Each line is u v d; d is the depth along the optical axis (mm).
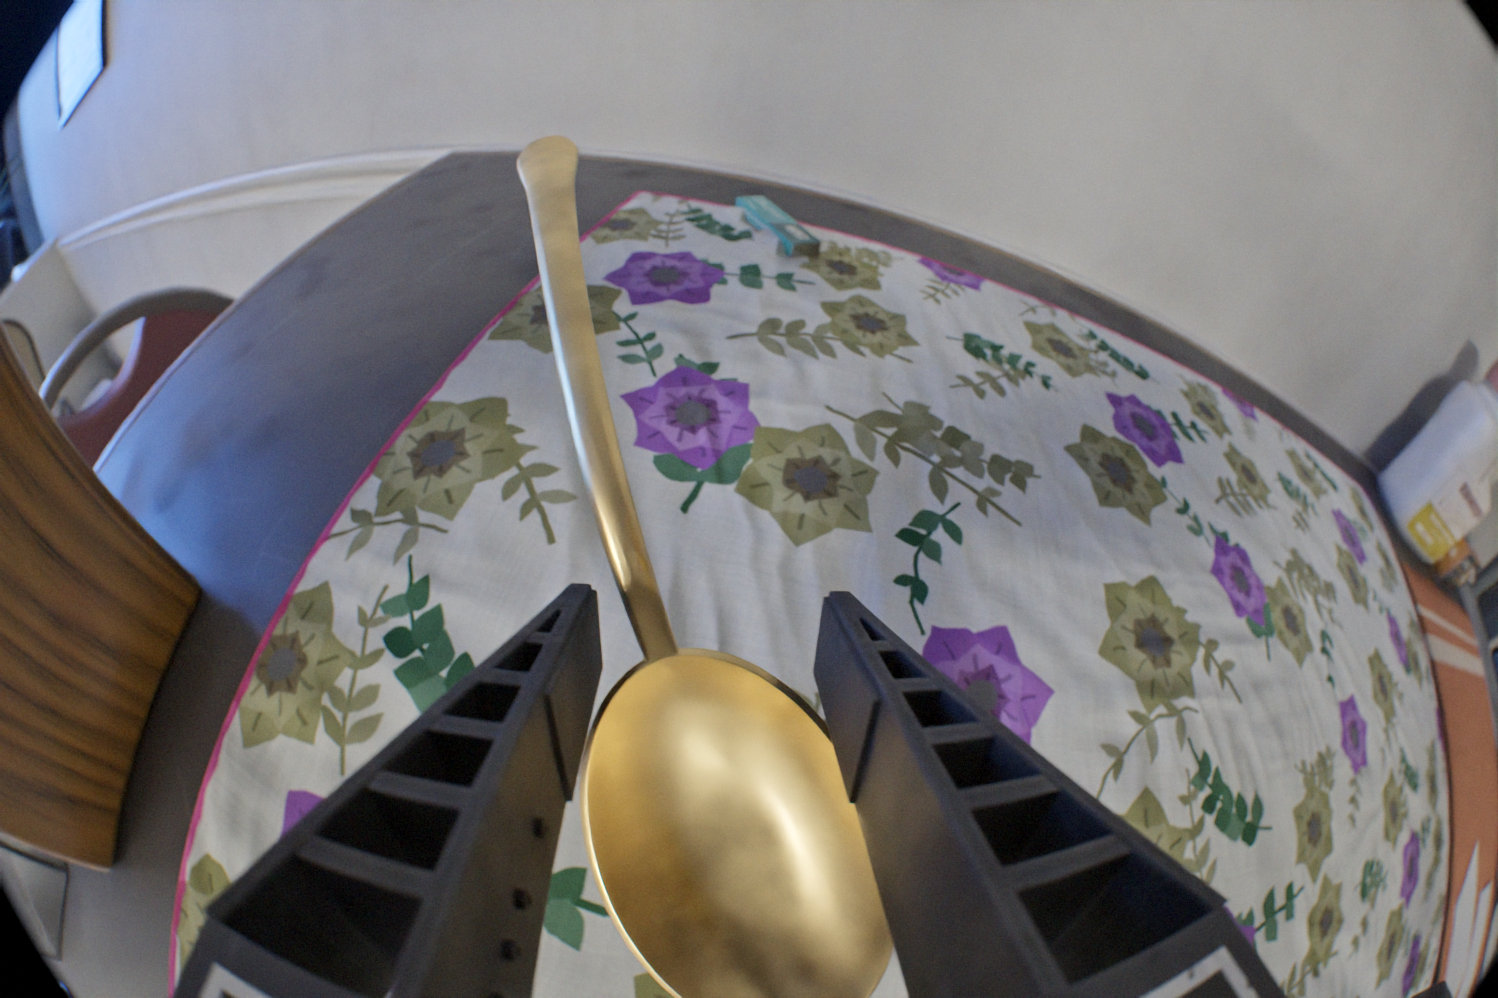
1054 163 324
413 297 227
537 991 83
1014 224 377
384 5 249
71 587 51
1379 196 186
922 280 306
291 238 489
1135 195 319
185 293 249
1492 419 151
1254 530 231
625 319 233
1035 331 298
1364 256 239
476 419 184
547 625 74
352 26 259
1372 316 275
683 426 198
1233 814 129
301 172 382
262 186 400
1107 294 382
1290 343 351
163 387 162
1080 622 174
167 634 95
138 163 304
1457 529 236
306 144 371
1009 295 322
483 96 348
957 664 158
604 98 351
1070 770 139
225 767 88
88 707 51
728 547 170
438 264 248
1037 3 224
